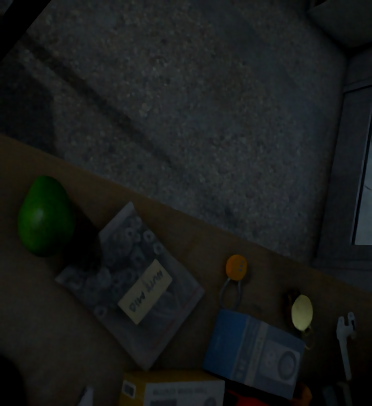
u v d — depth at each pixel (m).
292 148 1.957
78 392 0.496
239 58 1.792
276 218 1.863
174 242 0.589
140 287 0.525
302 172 1.989
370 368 0.849
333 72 2.188
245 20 1.827
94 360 0.510
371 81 2.102
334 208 2.016
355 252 1.849
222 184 1.690
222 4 1.753
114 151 1.417
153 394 0.492
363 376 0.834
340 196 2.015
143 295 0.527
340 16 2.043
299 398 0.674
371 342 0.857
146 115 1.500
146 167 1.487
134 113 1.472
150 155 1.500
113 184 0.540
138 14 1.508
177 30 1.606
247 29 1.831
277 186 1.881
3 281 0.456
